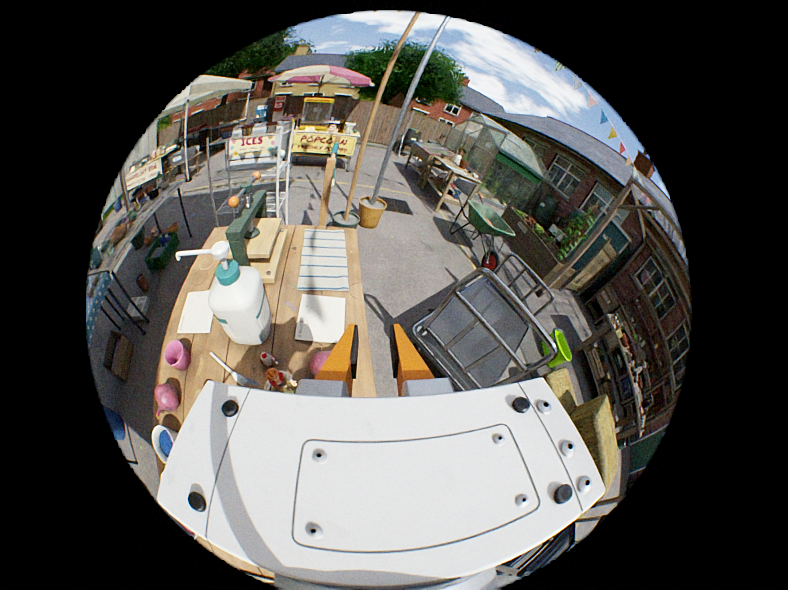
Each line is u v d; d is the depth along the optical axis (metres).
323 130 2.525
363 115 4.134
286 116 3.383
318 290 0.621
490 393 0.059
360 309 0.625
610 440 0.667
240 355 0.438
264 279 0.561
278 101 2.976
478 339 1.373
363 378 0.509
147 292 0.991
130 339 0.720
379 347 1.464
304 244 0.712
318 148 2.629
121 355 0.532
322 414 0.051
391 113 4.172
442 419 0.051
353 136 2.572
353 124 3.925
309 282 0.624
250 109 2.897
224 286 0.322
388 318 1.626
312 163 3.161
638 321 2.072
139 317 0.820
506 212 3.268
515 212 3.059
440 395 0.059
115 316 0.671
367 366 0.530
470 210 2.271
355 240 0.804
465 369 1.108
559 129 3.640
